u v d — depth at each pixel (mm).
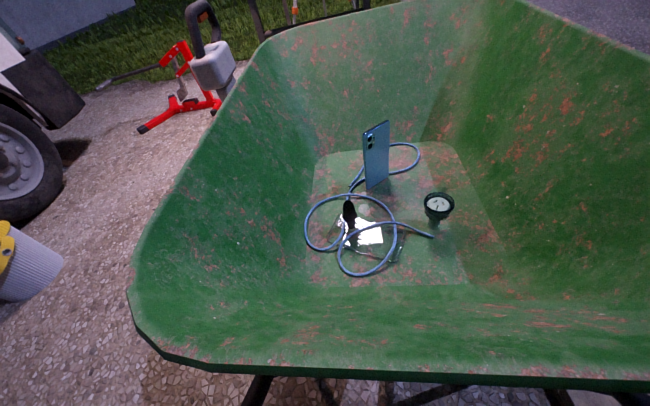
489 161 548
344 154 734
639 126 312
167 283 273
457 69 674
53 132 2425
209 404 687
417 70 710
